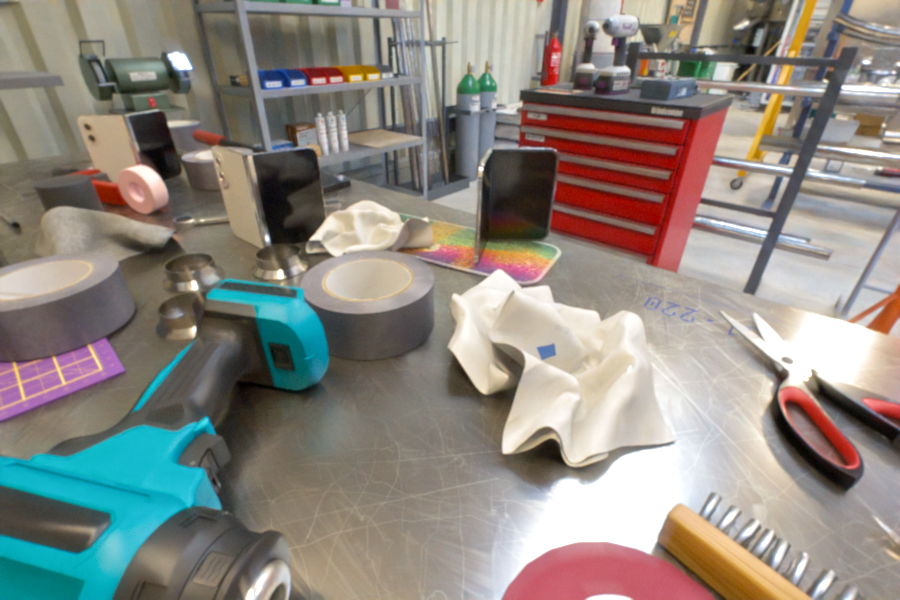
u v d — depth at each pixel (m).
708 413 0.331
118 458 0.227
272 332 0.312
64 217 0.516
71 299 0.373
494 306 0.435
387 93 3.385
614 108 1.584
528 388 0.293
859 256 2.713
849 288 2.364
